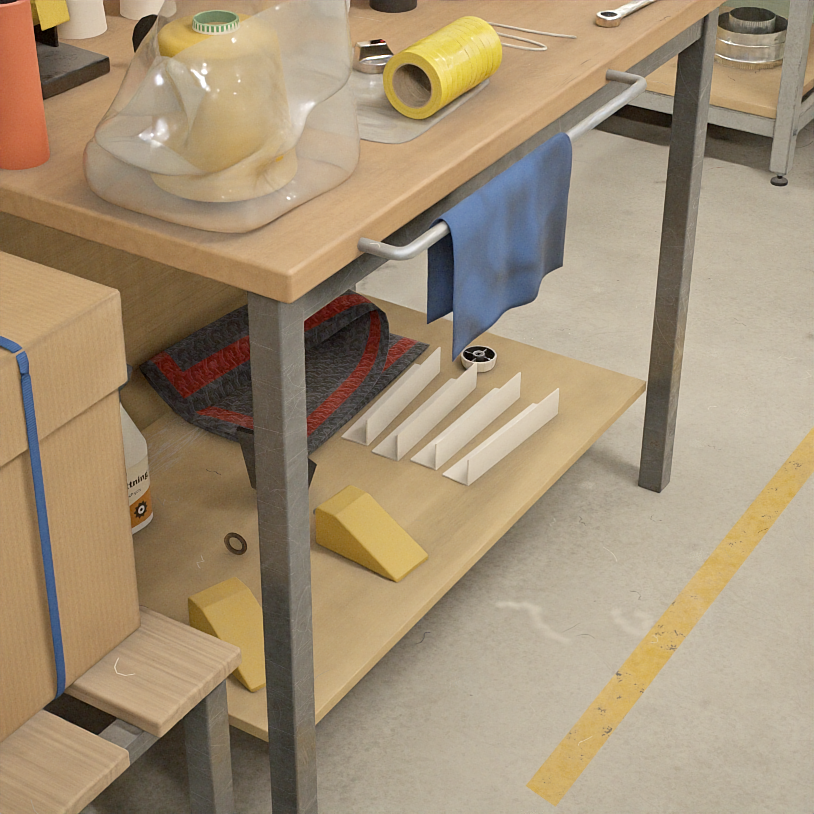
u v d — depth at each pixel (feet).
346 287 5.767
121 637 5.969
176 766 7.426
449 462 8.238
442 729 7.630
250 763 7.443
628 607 8.361
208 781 6.223
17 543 5.324
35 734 5.596
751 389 10.077
